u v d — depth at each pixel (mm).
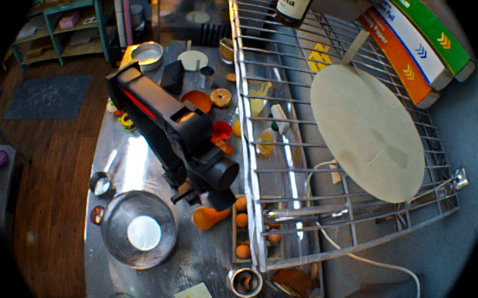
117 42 1971
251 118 200
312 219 267
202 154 411
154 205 644
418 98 278
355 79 267
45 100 1649
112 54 1837
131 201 625
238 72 259
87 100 1770
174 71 869
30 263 1001
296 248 712
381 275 391
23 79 1680
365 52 485
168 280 583
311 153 780
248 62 234
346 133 216
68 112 1665
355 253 501
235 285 615
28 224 1139
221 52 1004
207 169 409
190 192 518
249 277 598
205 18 998
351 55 264
